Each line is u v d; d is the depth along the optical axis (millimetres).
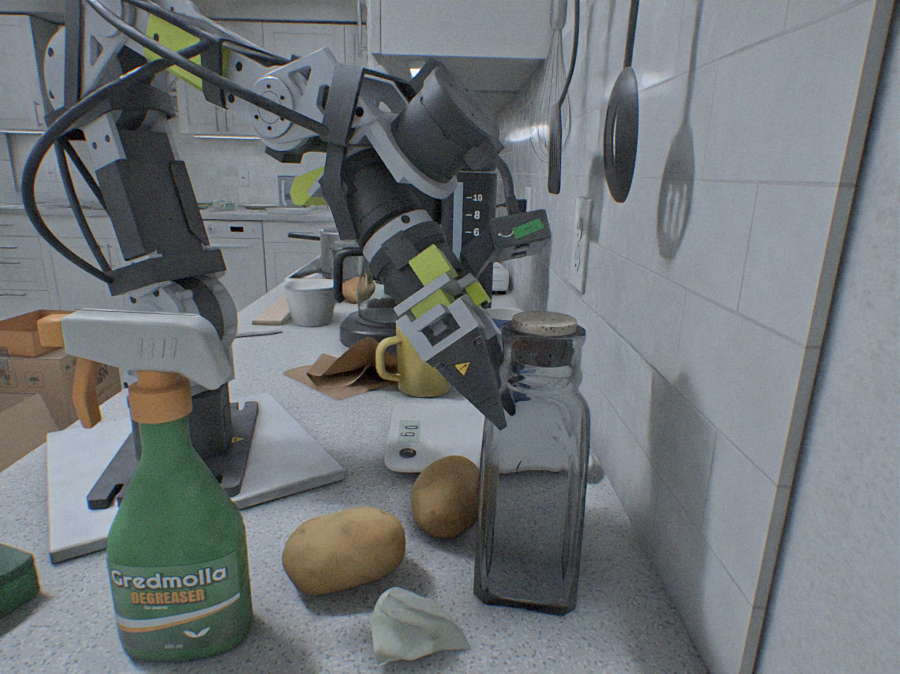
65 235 3910
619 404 573
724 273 363
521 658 380
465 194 916
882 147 247
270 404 743
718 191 374
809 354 281
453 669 370
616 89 426
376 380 859
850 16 254
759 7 329
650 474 484
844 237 269
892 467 237
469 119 370
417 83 395
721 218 369
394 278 414
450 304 346
